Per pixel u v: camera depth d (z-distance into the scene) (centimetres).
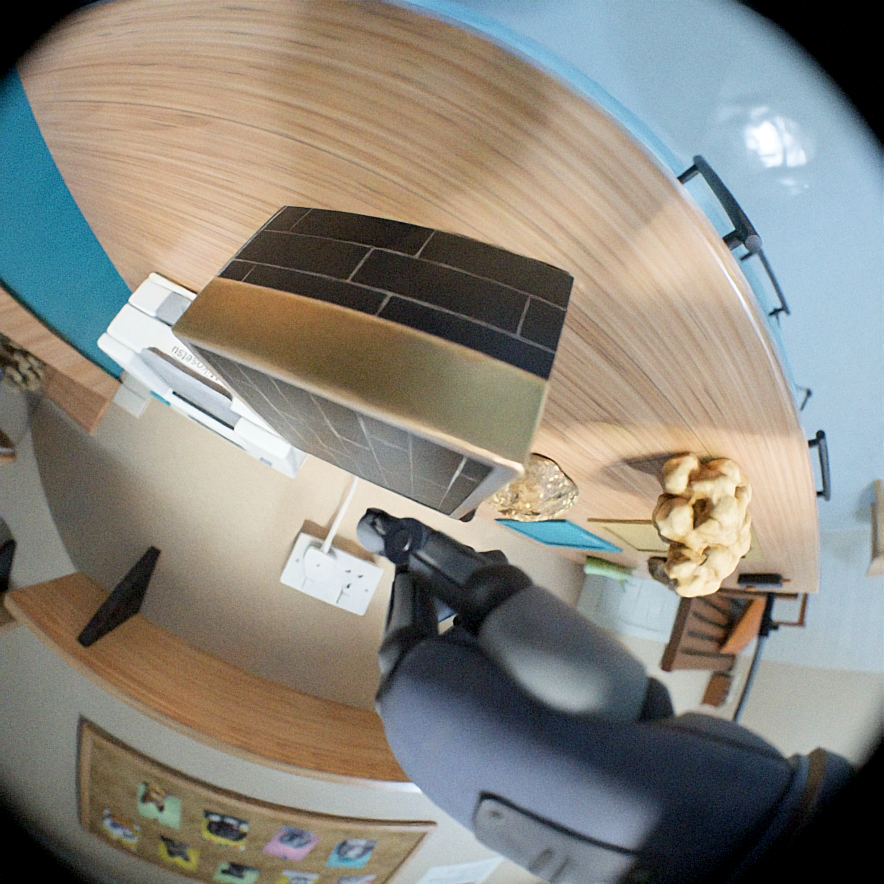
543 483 24.1
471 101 5.5
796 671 70.2
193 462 45.2
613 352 11.9
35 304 17.9
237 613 43.3
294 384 8.7
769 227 33.0
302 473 51.5
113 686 19.5
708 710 93.0
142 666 26.1
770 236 34.4
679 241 6.3
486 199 8.4
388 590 52.8
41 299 18.5
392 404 7.8
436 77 5.0
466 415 7.7
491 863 43.0
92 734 23.7
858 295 22.8
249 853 26.6
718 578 11.1
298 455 31.2
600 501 27.3
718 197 10.7
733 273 6.0
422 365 8.1
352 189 9.7
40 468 32.7
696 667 80.0
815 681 53.9
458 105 5.7
